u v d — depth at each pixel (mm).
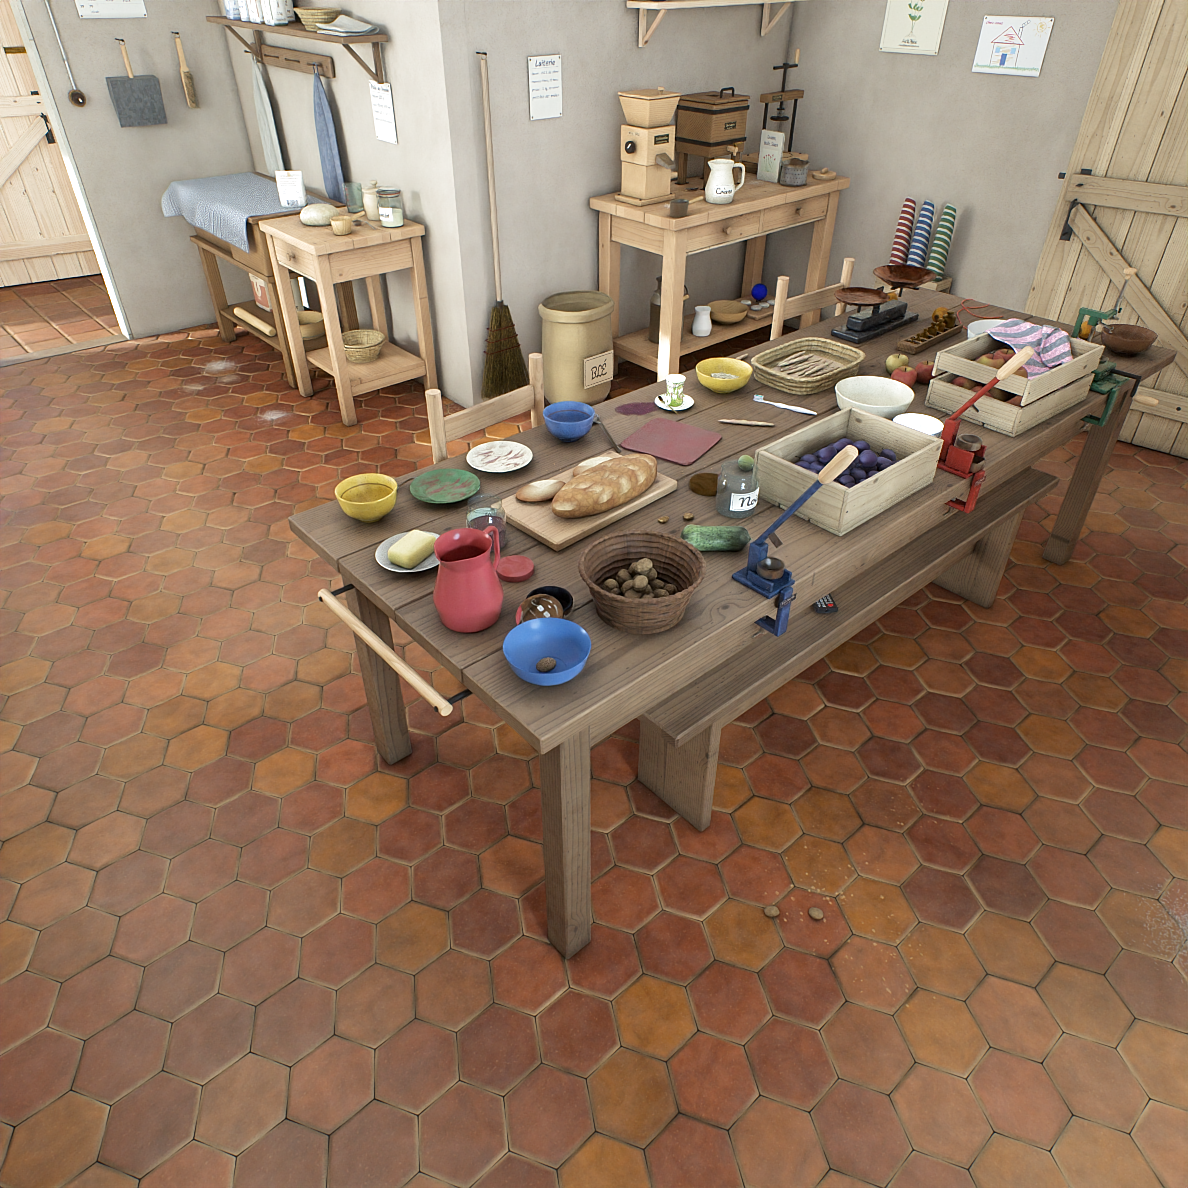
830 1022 1791
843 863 2099
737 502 1895
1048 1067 1728
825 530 1887
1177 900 2029
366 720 2482
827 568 1791
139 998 1834
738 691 1940
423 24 3330
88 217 4522
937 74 3993
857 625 2502
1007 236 4027
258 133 4720
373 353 4114
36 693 2575
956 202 4140
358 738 2429
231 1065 1728
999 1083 1701
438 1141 1613
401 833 2164
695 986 1849
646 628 1586
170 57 4450
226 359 4671
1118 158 3477
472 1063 1723
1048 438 2315
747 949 1918
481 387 4119
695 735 1870
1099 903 2032
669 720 1866
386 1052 1739
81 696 2564
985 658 2711
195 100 4599
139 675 2642
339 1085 1691
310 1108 1659
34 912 1994
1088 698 2568
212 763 2352
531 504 1925
